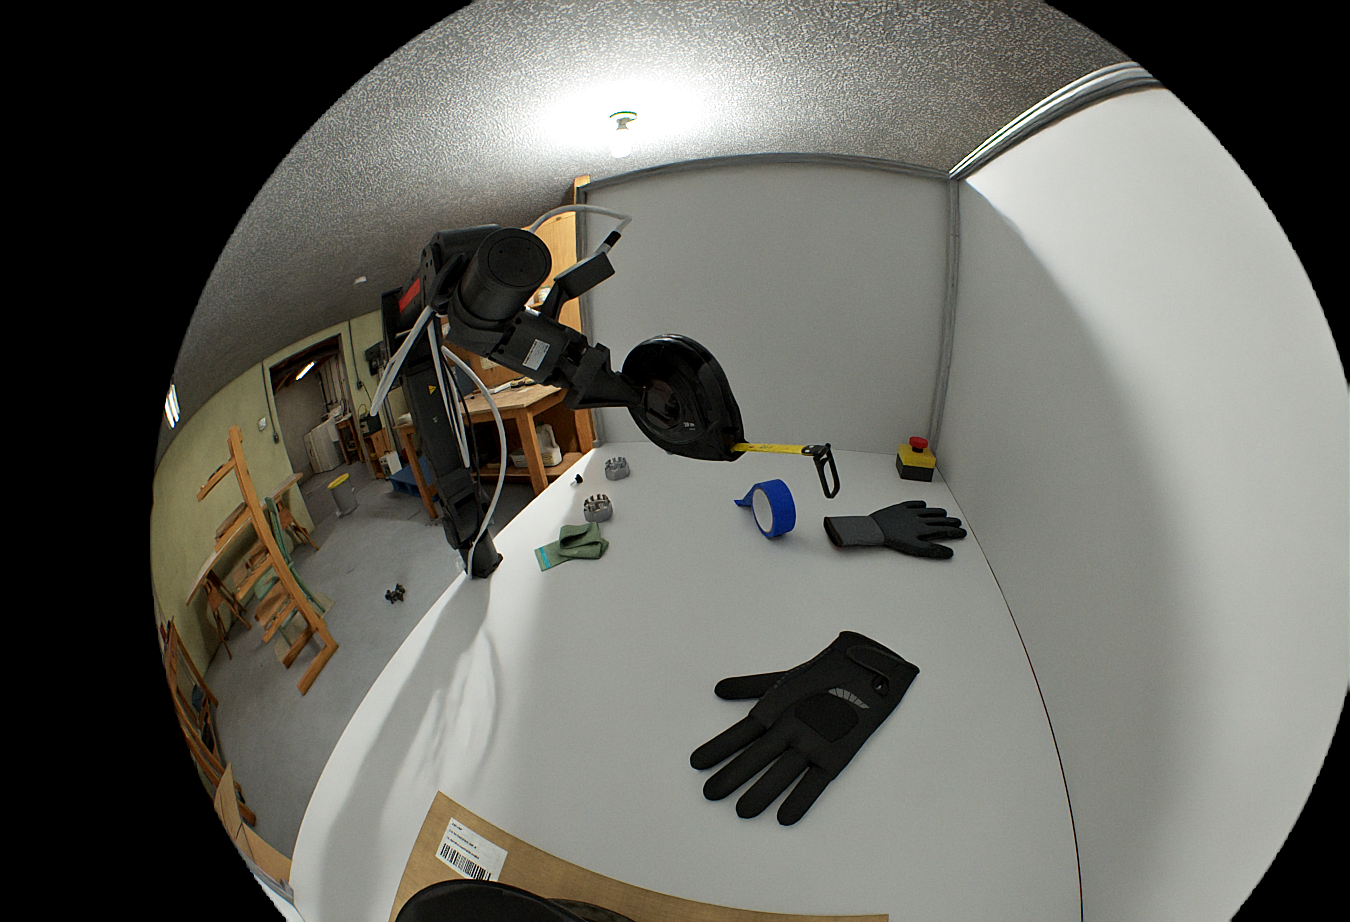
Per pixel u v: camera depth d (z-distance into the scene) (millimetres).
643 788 279
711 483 740
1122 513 236
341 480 2250
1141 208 104
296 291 616
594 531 575
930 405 786
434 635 397
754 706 341
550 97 498
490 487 2645
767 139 1192
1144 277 145
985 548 548
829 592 491
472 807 227
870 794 274
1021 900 156
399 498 2617
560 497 709
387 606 1477
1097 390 259
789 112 891
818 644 422
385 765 225
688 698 363
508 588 487
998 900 164
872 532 552
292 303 688
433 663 359
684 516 643
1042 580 374
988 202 382
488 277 165
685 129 1027
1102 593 259
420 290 217
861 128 976
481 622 428
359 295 1571
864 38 316
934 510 620
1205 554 132
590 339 789
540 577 510
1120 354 212
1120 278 177
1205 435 126
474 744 284
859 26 258
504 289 178
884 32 263
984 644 405
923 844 227
